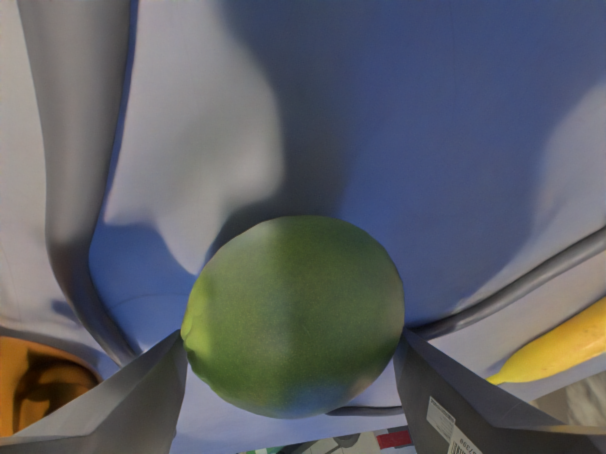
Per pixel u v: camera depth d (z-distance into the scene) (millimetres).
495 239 156
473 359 307
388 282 98
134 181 93
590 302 255
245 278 90
